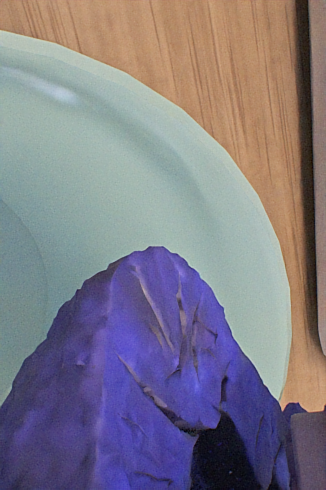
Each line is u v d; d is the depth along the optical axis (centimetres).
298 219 19.5
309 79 17.7
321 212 18.3
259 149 18.1
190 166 12.5
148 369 7.3
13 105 12.4
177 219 14.3
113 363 6.9
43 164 14.1
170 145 12.1
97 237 15.4
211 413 8.0
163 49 16.0
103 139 13.0
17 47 10.0
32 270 16.4
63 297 16.7
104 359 6.8
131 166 13.5
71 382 6.9
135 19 15.4
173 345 7.7
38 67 10.4
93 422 6.5
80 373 6.8
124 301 7.2
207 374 8.1
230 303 14.8
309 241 20.0
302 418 7.5
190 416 7.7
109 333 6.9
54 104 12.3
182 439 7.4
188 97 16.7
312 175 19.0
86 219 15.1
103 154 13.4
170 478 7.1
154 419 7.2
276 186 18.7
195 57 16.3
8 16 14.4
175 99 16.6
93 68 10.5
